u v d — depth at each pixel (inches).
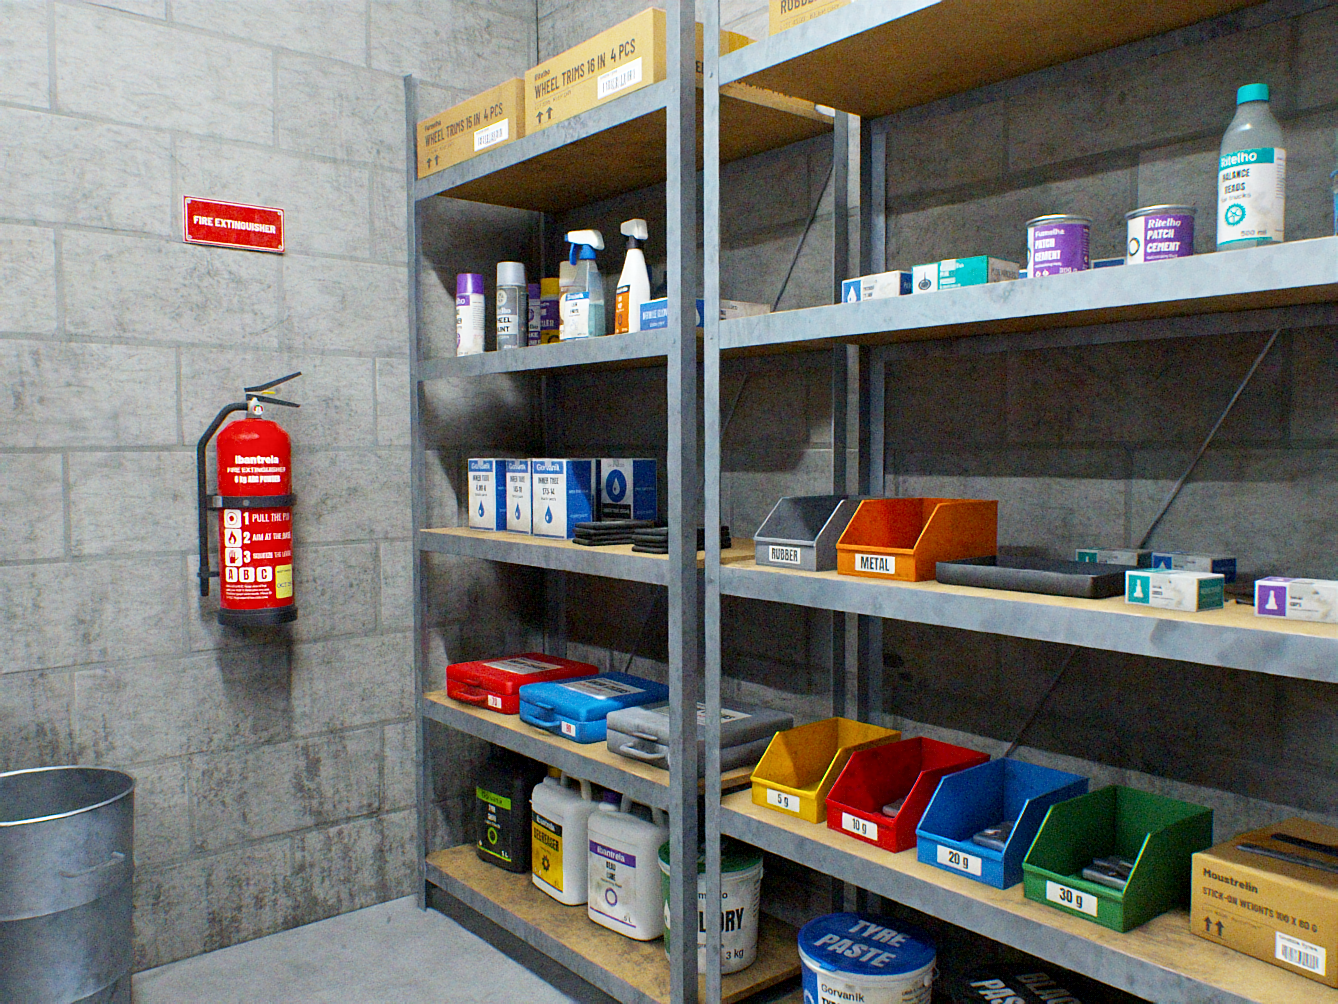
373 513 105.07
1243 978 48.23
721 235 94.24
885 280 64.00
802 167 86.77
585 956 84.78
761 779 71.36
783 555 69.33
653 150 88.96
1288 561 60.25
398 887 108.26
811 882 88.87
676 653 74.76
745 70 67.68
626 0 103.08
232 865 97.87
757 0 89.87
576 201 107.16
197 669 95.28
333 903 104.00
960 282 59.33
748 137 85.35
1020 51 67.05
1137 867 53.28
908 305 58.84
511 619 115.46
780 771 73.85
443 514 109.82
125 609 91.42
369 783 105.87
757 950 85.65
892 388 80.74
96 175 88.76
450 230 109.15
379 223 104.35
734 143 87.01
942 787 63.21
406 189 105.98
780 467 89.85
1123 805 61.63
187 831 95.27
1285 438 60.20
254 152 96.72
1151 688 66.46
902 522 69.85
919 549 61.89
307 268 100.08
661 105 73.96
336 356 102.22
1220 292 46.36
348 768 104.45
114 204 89.69
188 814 95.32
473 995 89.10
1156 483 65.79
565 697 90.12
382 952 96.79
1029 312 53.30
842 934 72.98
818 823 68.31
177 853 94.80
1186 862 56.22
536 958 95.53
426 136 99.43
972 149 74.75
